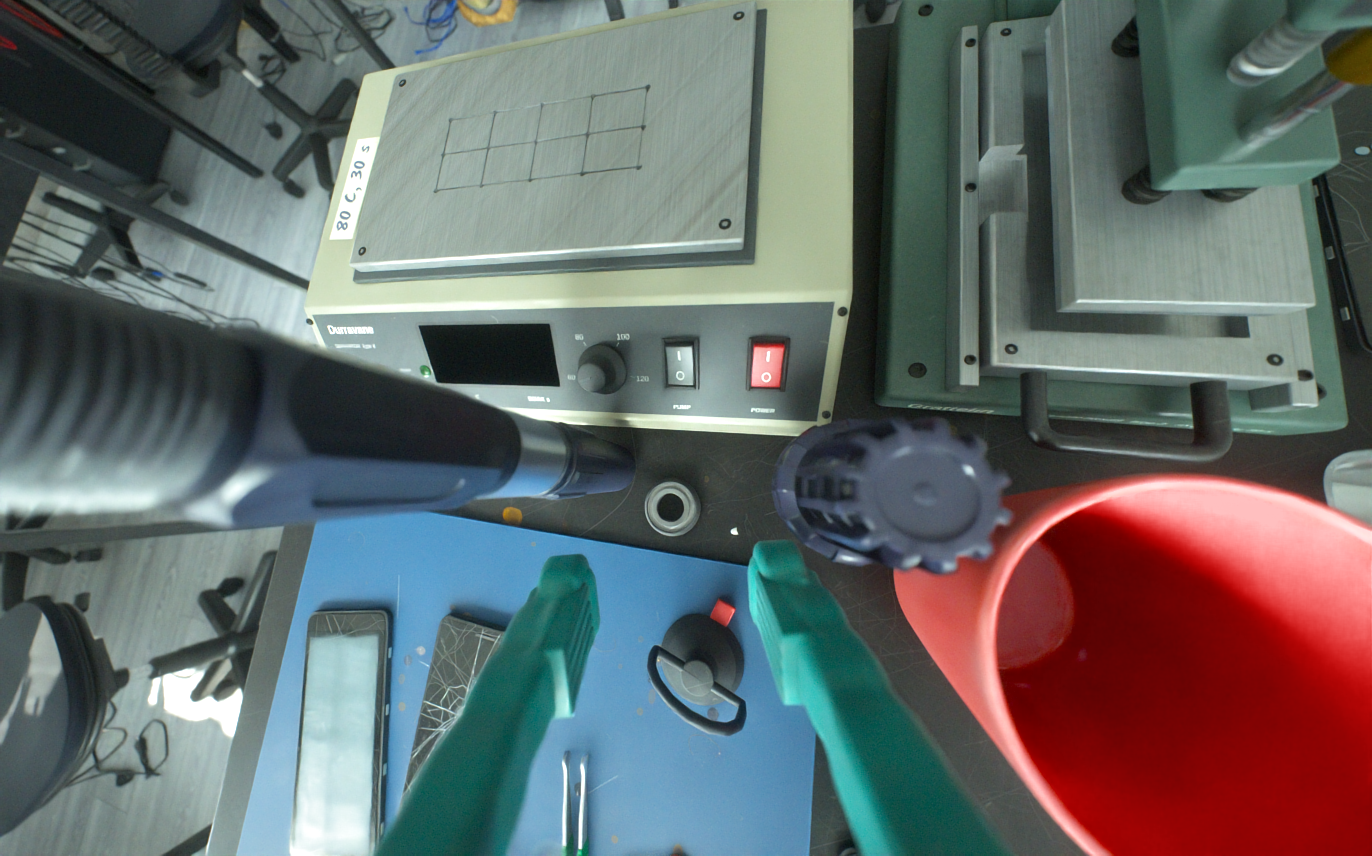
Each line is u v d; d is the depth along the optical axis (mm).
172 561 1289
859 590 184
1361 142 167
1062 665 153
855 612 183
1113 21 144
